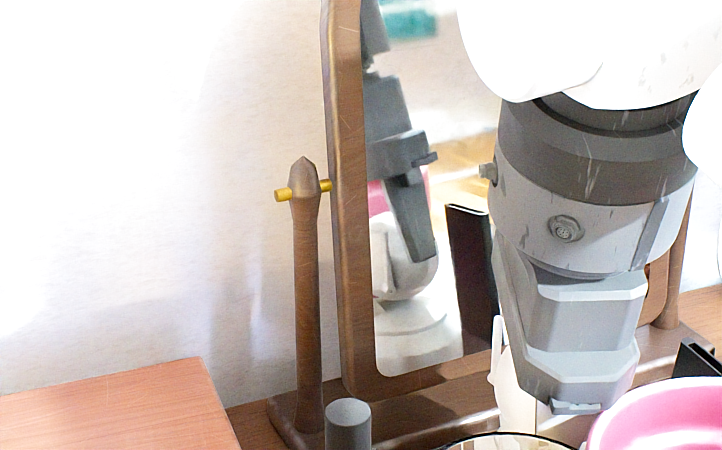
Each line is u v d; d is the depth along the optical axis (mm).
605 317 555
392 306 719
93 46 684
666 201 510
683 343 677
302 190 666
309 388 734
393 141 680
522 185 521
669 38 462
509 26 454
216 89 726
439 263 723
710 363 671
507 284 605
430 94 679
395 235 703
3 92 675
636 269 536
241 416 791
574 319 555
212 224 767
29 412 669
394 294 717
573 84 463
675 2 454
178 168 739
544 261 536
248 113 742
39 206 714
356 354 721
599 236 518
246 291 801
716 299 916
